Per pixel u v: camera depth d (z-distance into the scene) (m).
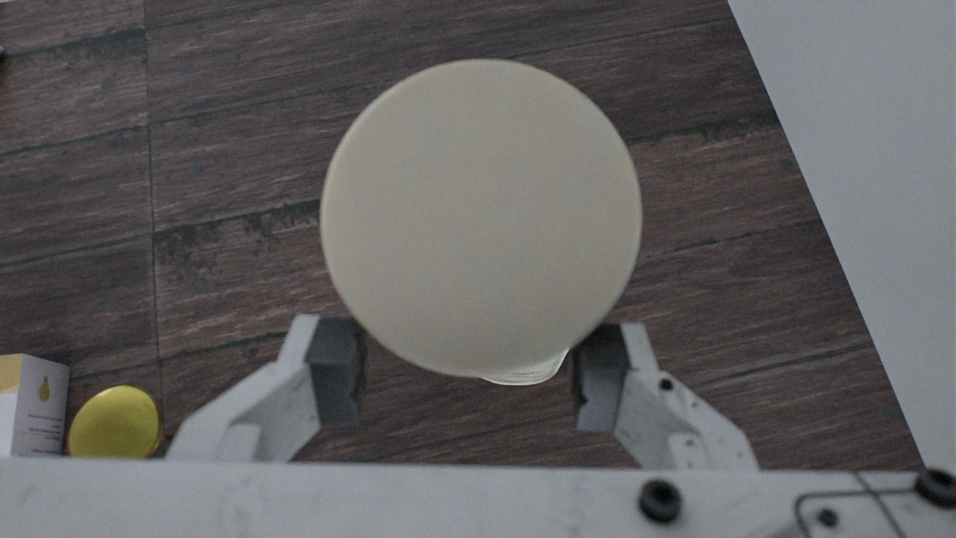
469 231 0.131
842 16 0.501
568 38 0.657
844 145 0.532
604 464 0.517
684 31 0.659
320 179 0.605
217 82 0.642
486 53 0.652
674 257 0.576
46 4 0.678
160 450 0.523
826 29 0.524
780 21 0.586
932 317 0.472
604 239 0.130
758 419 0.528
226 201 0.598
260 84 0.641
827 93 0.540
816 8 0.531
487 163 0.132
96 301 0.566
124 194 0.601
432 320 0.129
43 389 0.508
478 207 0.131
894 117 0.468
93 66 0.650
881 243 0.512
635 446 0.128
